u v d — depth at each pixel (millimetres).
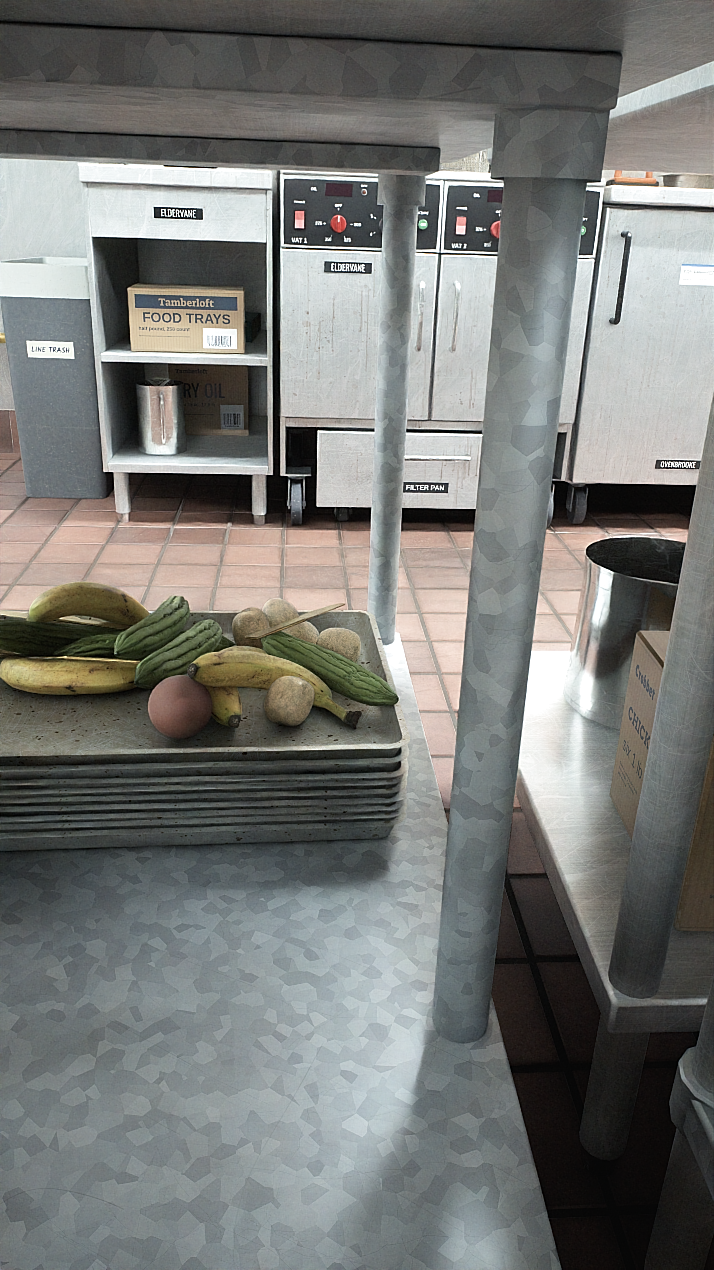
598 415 2592
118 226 2320
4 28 397
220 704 901
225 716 894
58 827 843
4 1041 666
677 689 658
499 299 486
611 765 1099
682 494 3156
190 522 2674
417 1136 607
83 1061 652
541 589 2273
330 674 957
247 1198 565
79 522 2639
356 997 715
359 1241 543
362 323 2422
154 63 406
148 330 2485
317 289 2382
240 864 858
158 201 2304
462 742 589
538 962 1111
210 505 2841
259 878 841
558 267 470
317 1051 667
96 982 720
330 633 1027
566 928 1165
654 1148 888
